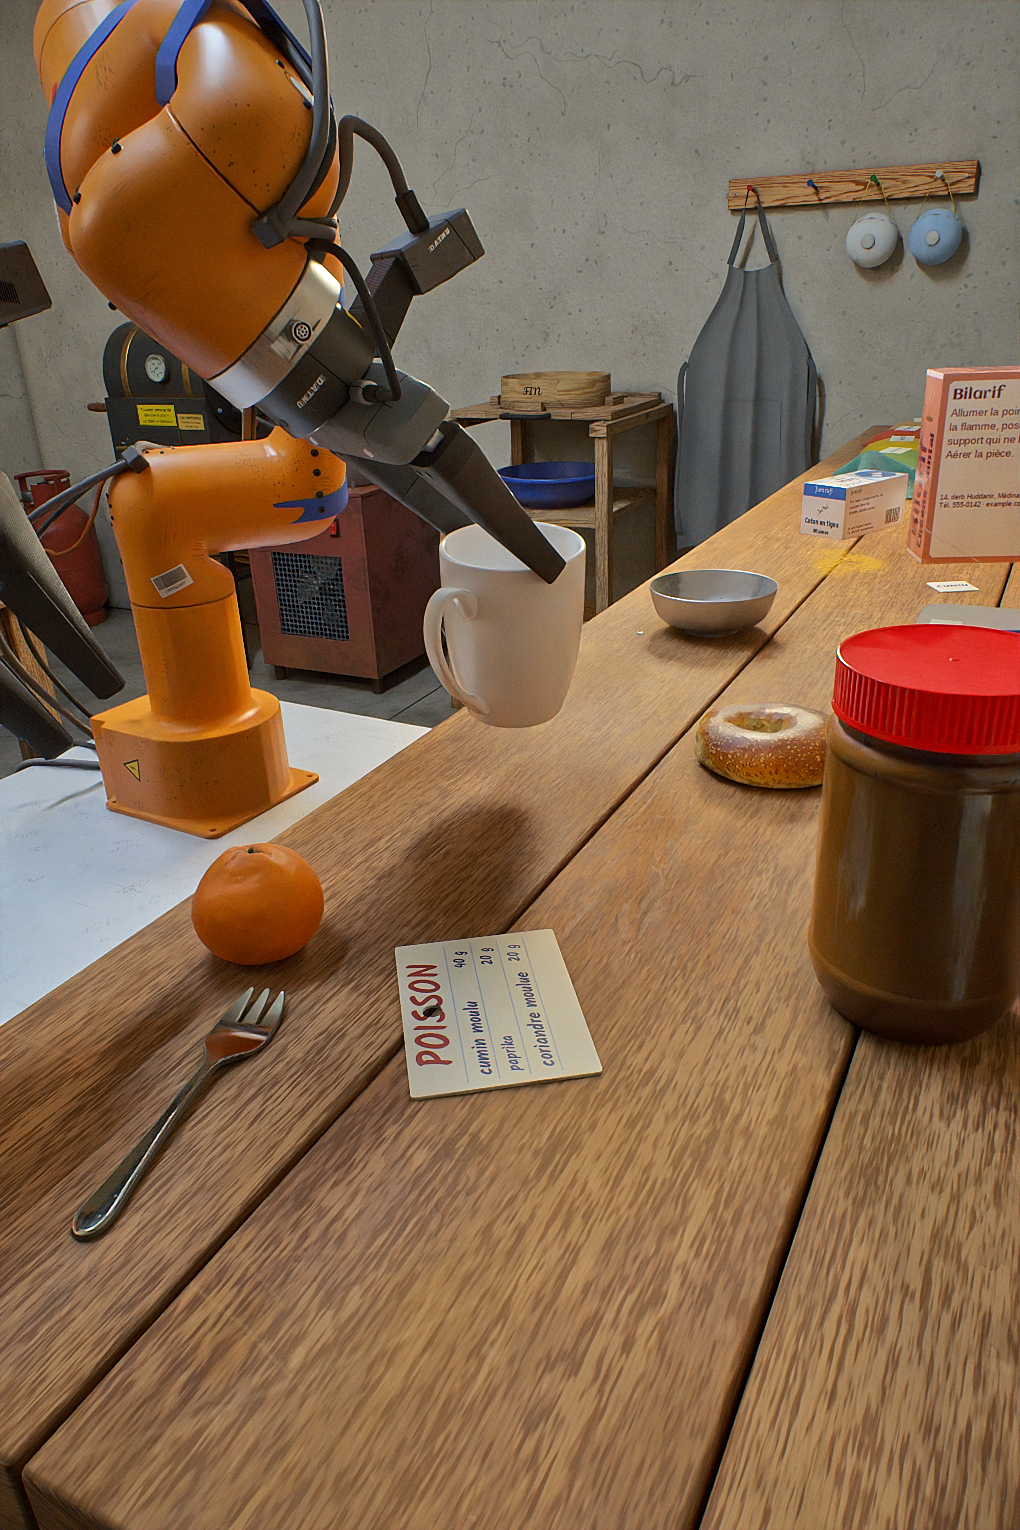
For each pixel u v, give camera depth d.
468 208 3.145
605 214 2.981
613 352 3.119
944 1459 0.279
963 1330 0.313
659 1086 0.413
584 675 0.849
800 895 0.536
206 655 0.832
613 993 0.468
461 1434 0.290
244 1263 0.345
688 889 0.545
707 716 0.711
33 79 3.633
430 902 0.543
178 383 3.281
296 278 0.486
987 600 0.996
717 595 0.980
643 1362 0.308
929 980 0.407
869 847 0.400
